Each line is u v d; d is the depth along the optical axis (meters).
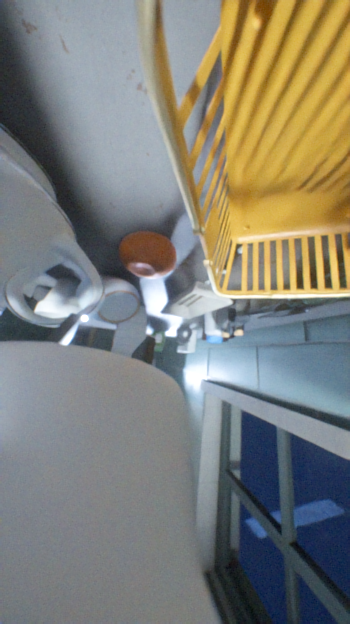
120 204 0.157
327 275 0.213
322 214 0.147
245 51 0.073
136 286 0.349
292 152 0.106
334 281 0.149
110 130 0.105
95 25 0.071
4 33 0.075
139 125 0.102
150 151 0.114
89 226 0.189
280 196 0.134
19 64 0.083
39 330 3.207
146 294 0.391
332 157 0.107
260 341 0.672
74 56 0.079
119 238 0.205
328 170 0.114
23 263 0.116
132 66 0.081
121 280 0.276
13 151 0.112
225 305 0.326
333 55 0.072
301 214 0.148
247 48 0.072
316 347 0.473
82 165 0.127
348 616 0.389
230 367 0.812
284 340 0.573
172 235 0.192
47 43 0.077
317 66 0.075
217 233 0.115
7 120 0.104
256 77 0.079
